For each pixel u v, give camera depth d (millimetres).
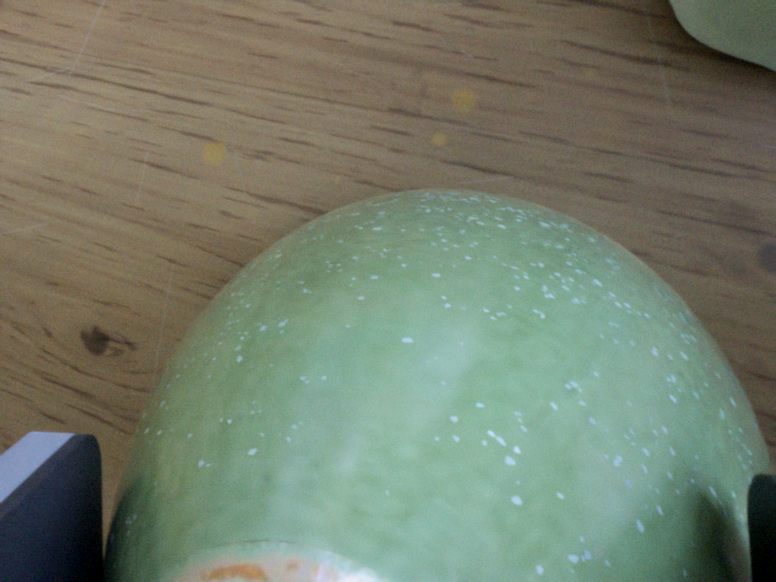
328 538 69
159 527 79
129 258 219
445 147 188
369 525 70
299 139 201
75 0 226
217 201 209
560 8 179
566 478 77
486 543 70
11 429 232
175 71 214
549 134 180
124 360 219
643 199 173
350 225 121
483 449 77
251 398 85
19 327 232
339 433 77
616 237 175
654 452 85
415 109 191
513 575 69
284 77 203
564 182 179
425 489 73
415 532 70
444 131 188
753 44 158
